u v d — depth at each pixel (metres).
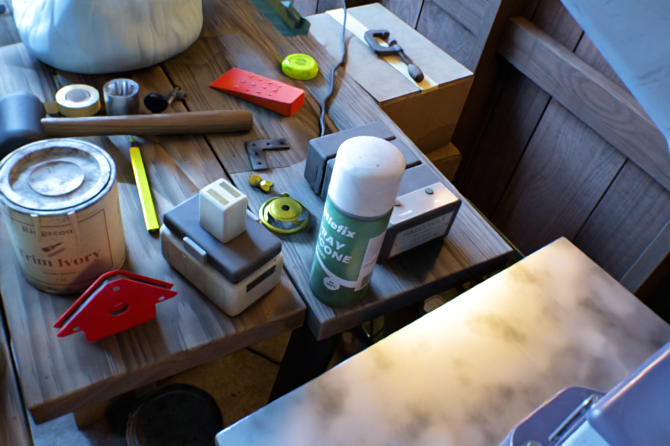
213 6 1.112
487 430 0.604
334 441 0.573
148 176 0.772
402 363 0.645
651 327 0.733
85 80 0.896
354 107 0.949
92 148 0.613
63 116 0.831
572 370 0.671
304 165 0.833
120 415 1.271
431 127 1.393
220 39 1.034
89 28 0.824
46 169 0.591
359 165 0.539
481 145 1.651
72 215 0.552
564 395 0.594
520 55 1.389
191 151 0.819
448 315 0.700
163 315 0.630
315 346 0.978
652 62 0.299
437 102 1.336
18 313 0.607
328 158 0.743
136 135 0.825
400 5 1.800
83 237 0.582
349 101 0.959
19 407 0.541
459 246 0.766
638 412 0.396
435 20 1.683
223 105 0.903
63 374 0.569
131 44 0.862
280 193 0.786
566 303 0.740
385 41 1.400
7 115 0.736
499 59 1.484
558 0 1.317
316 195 0.793
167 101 0.835
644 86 0.308
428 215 0.697
